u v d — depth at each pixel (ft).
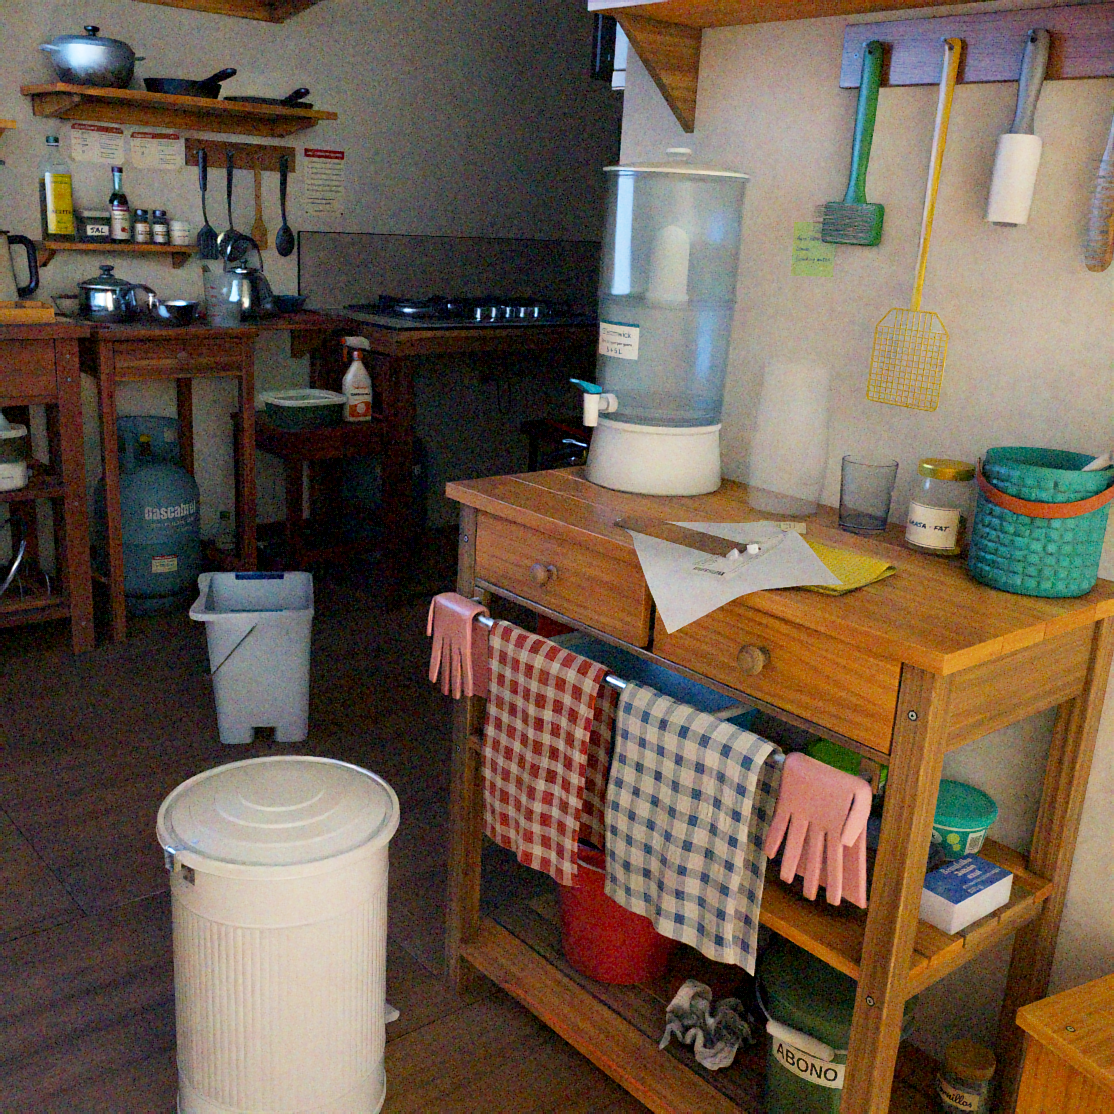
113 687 10.289
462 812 6.231
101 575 11.518
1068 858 5.053
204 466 13.139
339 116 13.148
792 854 4.242
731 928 4.530
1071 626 4.403
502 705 5.473
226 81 12.255
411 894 7.478
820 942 4.521
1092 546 4.489
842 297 5.613
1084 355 4.786
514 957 6.359
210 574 9.829
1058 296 4.833
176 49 11.858
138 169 11.907
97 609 12.144
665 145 6.314
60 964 6.615
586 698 4.980
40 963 6.614
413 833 8.200
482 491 5.698
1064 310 4.822
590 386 5.653
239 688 9.220
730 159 6.000
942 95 4.987
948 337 5.116
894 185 5.324
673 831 4.671
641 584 4.967
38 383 10.168
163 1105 5.644
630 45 6.403
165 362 10.922
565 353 16.085
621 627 5.098
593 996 6.082
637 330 5.634
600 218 15.899
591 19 15.009
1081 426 4.836
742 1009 5.877
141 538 11.679
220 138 12.360
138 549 11.704
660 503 5.665
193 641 11.437
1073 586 4.504
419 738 9.653
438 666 5.823
